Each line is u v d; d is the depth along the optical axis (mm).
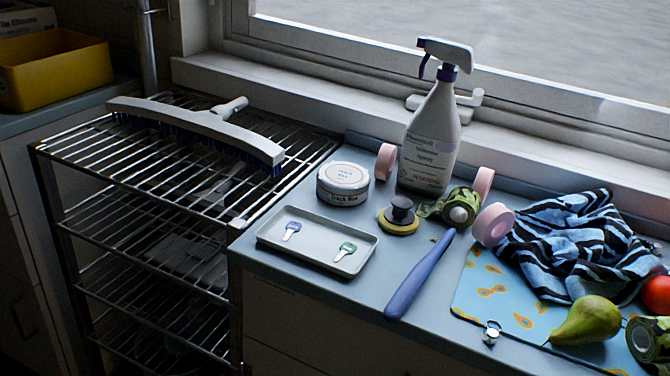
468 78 991
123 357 1103
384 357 680
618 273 655
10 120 947
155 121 1000
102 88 1126
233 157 1222
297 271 669
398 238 759
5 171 966
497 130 974
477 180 829
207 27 1181
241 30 1169
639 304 682
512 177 908
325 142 1079
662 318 585
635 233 847
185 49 1134
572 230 761
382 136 986
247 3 1128
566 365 581
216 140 928
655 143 899
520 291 678
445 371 642
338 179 818
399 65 1040
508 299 661
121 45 1207
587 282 675
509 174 908
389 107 1016
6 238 1057
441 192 862
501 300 658
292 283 668
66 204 1124
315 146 1096
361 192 816
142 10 1027
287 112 1060
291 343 758
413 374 671
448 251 745
